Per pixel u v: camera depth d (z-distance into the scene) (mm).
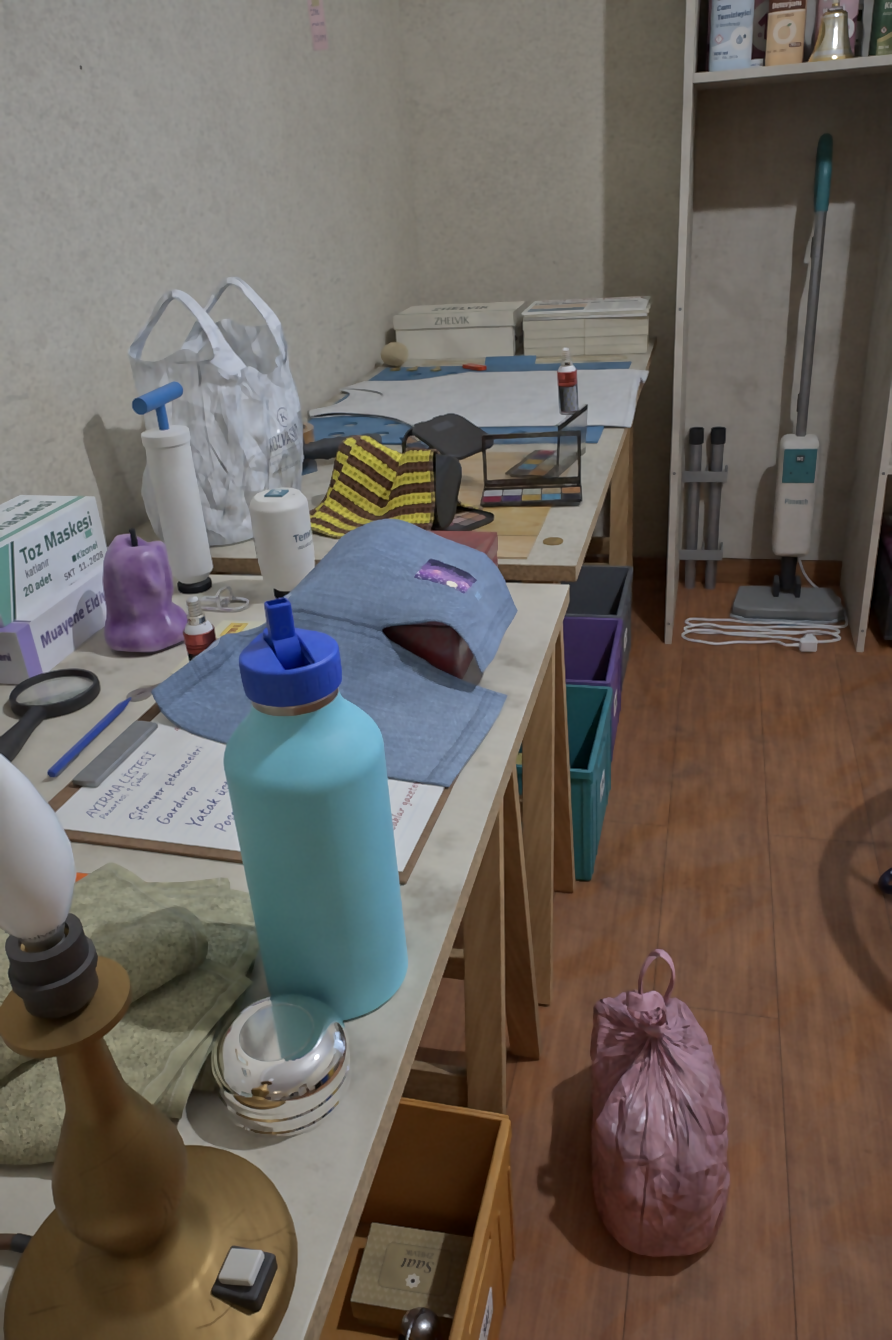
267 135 1890
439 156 2731
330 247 2222
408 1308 1144
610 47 2521
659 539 3072
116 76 1417
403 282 2746
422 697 932
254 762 536
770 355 2743
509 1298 1204
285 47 1946
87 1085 397
